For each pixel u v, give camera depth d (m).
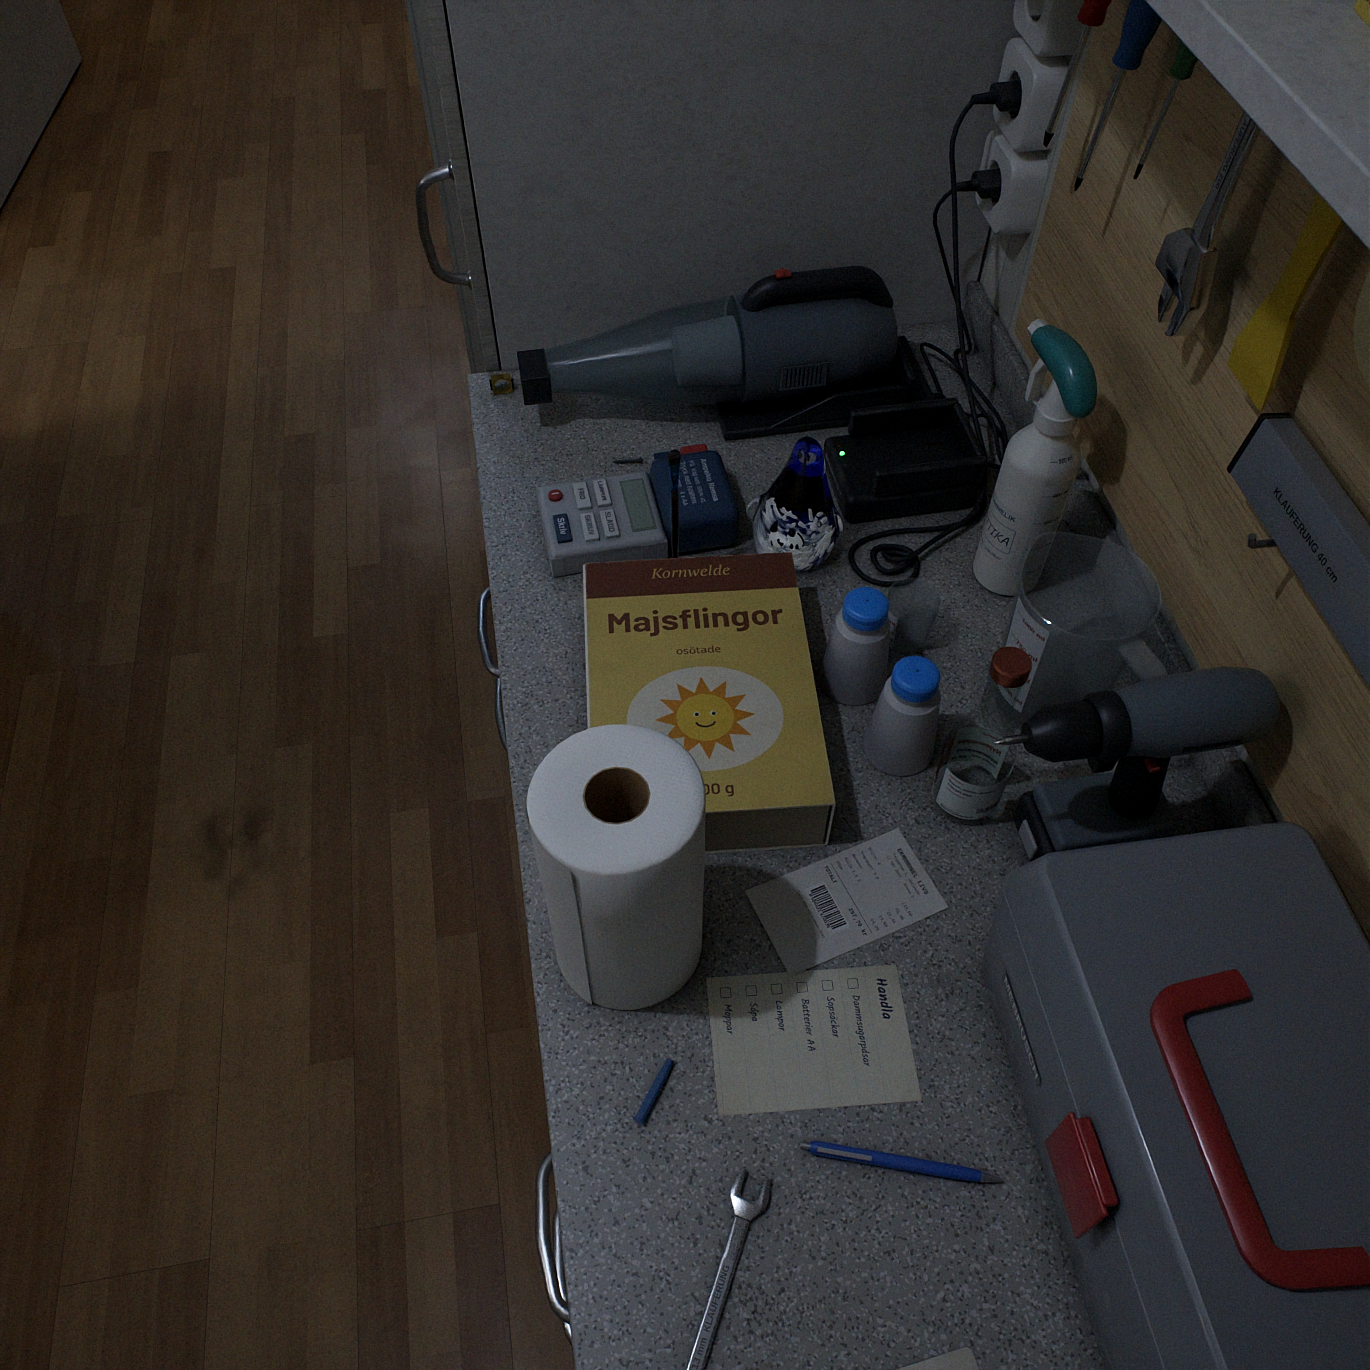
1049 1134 0.797
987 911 0.947
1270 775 0.892
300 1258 1.620
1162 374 0.961
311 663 2.232
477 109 1.111
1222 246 0.857
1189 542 0.957
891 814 1.001
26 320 2.850
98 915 1.922
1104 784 0.945
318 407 2.666
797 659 1.014
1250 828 0.798
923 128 1.207
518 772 1.024
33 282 2.940
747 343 1.208
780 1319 0.773
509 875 1.969
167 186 3.200
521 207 1.196
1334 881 0.774
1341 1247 0.642
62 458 2.563
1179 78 0.817
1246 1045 0.708
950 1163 0.832
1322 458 0.783
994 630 1.121
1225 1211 0.647
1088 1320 0.774
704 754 0.955
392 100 3.478
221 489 2.508
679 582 1.066
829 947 0.928
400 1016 1.824
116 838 2.007
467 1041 1.801
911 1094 0.860
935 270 1.348
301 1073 1.771
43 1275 1.606
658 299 1.312
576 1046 0.881
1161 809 0.931
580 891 0.748
